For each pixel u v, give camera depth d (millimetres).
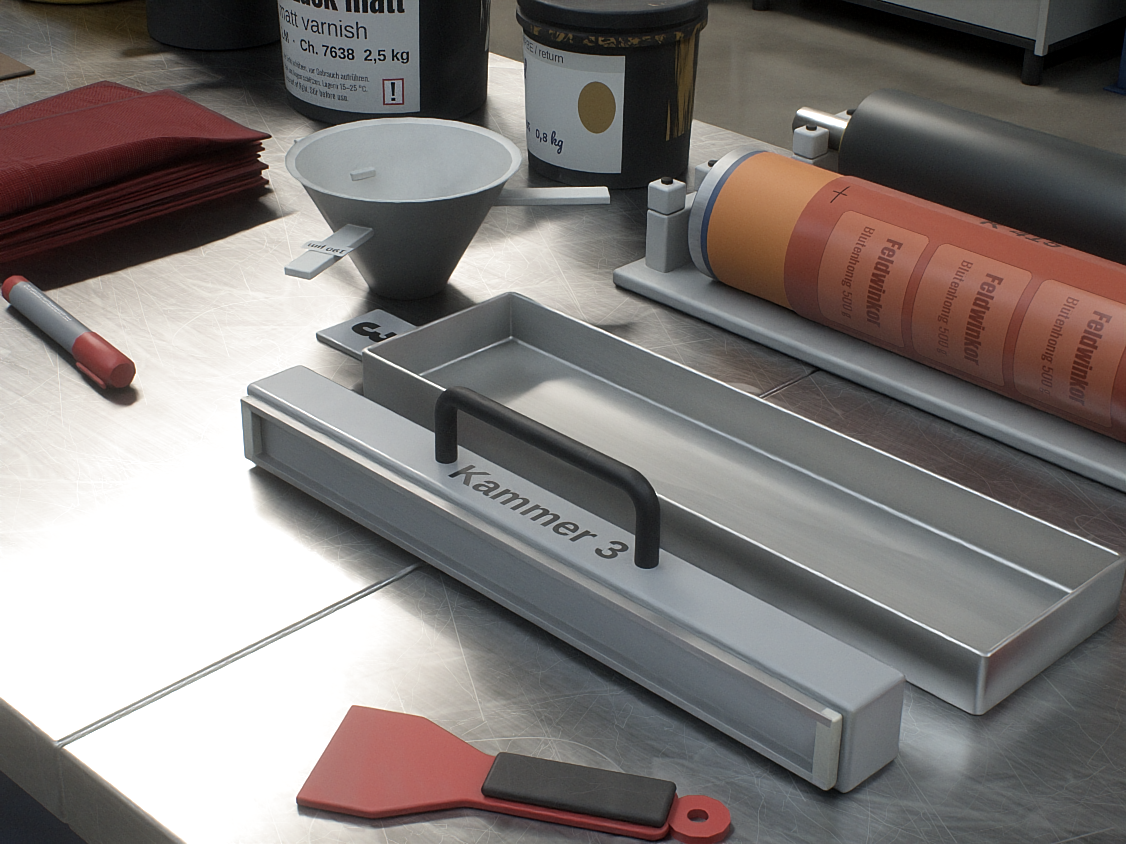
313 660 811
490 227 1219
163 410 1002
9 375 1034
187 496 926
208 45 1517
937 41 4580
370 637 826
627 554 811
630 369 1014
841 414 1008
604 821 718
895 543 892
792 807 733
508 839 715
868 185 1051
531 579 831
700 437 978
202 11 1505
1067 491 942
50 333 1060
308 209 1241
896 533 900
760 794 739
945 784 746
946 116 1145
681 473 946
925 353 1010
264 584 861
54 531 897
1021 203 1097
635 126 1257
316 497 917
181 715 777
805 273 1043
